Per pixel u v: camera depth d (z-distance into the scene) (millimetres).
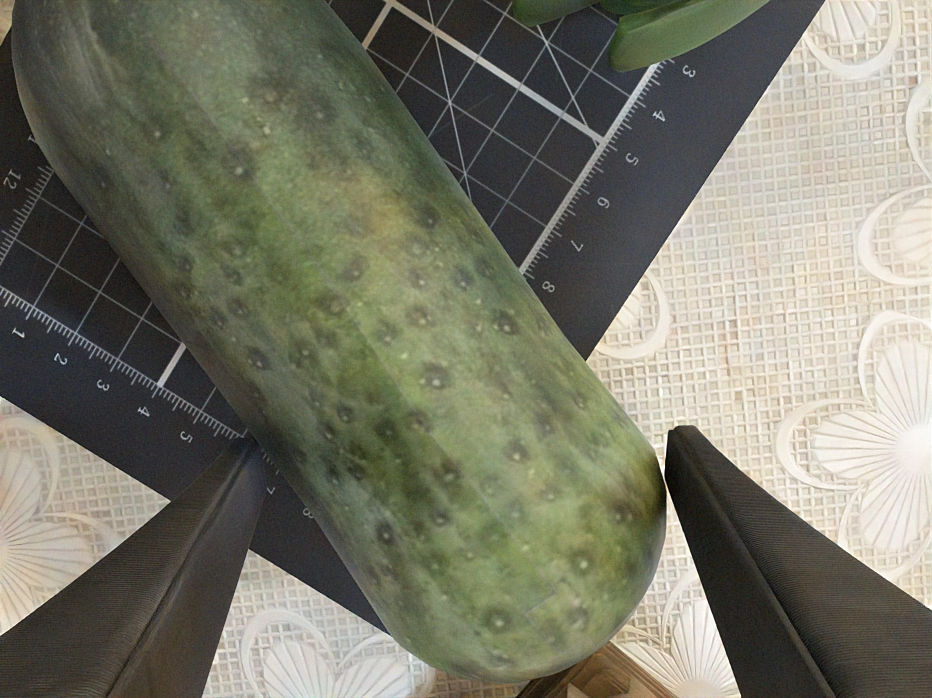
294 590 173
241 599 174
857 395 167
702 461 122
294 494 168
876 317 165
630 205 160
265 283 113
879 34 159
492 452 115
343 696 176
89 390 166
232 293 114
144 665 87
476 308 119
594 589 116
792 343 166
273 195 111
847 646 82
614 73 158
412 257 116
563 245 161
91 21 108
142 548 104
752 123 161
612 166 160
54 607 93
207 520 112
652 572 128
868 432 168
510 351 120
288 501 168
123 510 172
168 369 165
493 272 124
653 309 166
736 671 103
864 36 159
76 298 164
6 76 159
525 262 162
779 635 88
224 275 114
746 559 99
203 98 110
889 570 171
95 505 172
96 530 172
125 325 164
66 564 173
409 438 113
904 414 167
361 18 157
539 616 115
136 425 167
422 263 116
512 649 117
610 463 122
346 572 169
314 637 174
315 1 123
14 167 161
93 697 80
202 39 110
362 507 120
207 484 121
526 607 114
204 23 110
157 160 112
